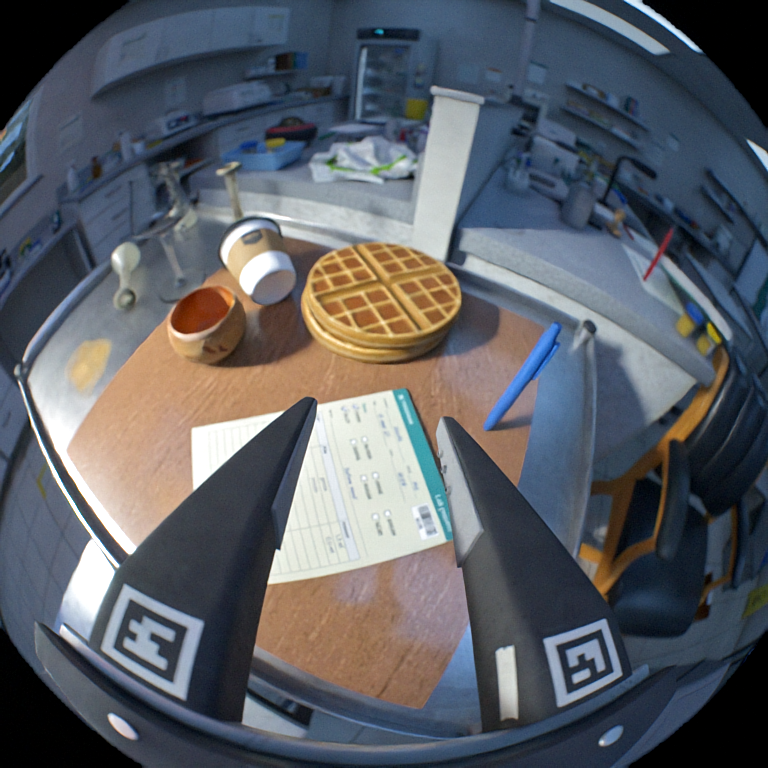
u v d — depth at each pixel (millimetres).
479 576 66
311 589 201
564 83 1645
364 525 233
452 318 325
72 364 285
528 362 212
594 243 524
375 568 216
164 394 282
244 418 279
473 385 325
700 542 525
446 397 314
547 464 280
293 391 301
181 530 52
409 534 232
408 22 1624
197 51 853
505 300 417
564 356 368
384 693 150
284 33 1296
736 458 448
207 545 51
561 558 61
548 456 285
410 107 1155
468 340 362
